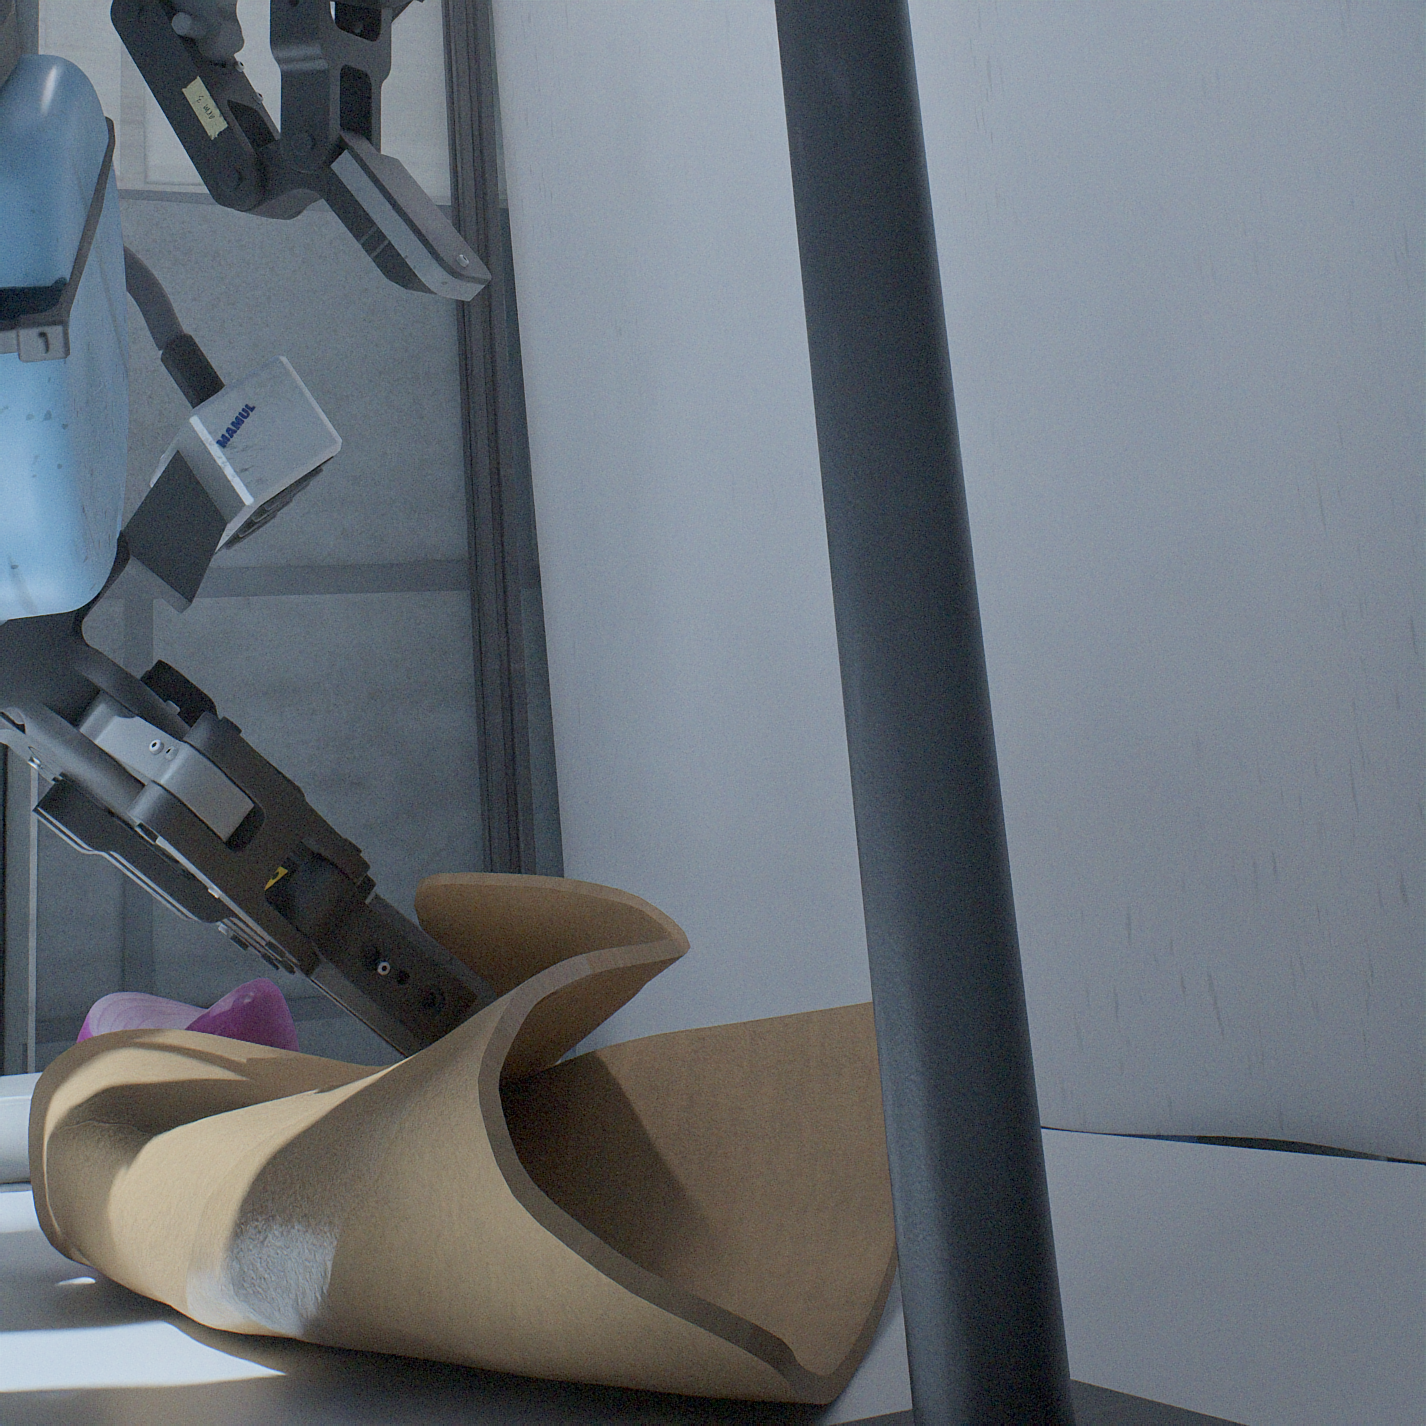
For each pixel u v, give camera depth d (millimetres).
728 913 888
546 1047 480
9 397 319
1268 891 613
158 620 1094
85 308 346
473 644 1099
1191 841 641
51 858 1040
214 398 485
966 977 257
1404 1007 550
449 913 506
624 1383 330
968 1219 250
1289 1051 602
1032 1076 259
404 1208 347
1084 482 689
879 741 267
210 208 1170
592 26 1107
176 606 519
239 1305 398
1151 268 677
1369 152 581
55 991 1022
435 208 494
